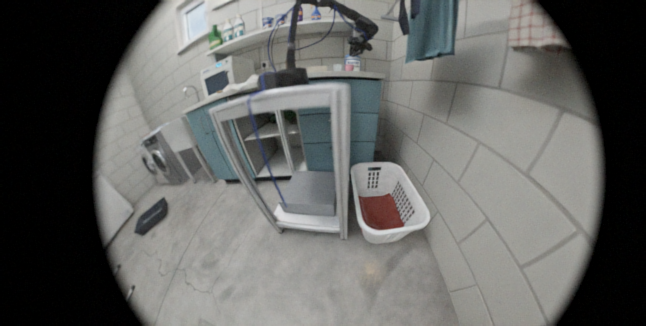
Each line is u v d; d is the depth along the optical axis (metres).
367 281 0.547
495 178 0.307
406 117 0.954
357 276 0.570
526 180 0.189
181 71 0.595
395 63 0.948
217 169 0.951
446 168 0.582
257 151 1.080
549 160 0.114
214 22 0.429
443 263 0.538
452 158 0.534
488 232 0.315
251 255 0.599
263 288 0.462
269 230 0.761
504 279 0.191
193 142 0.786
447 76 0.451
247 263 0.553
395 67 0.967
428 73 0.582
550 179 0.113
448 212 0.561
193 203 0.831
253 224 0.780
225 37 0.510
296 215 0.714
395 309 0.417
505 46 0.136
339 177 0.427
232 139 0.364
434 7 0.190
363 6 0.645
